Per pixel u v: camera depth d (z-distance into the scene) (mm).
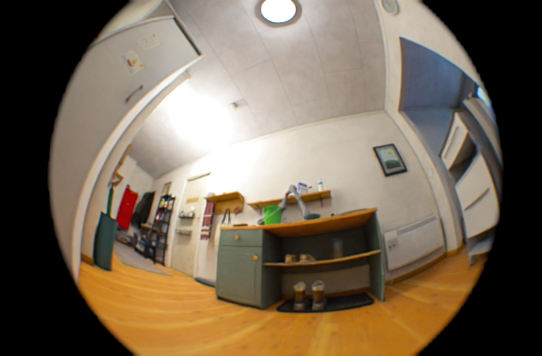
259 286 920
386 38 857
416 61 942
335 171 1757
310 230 1271
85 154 203
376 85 1582
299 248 1410
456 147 352
